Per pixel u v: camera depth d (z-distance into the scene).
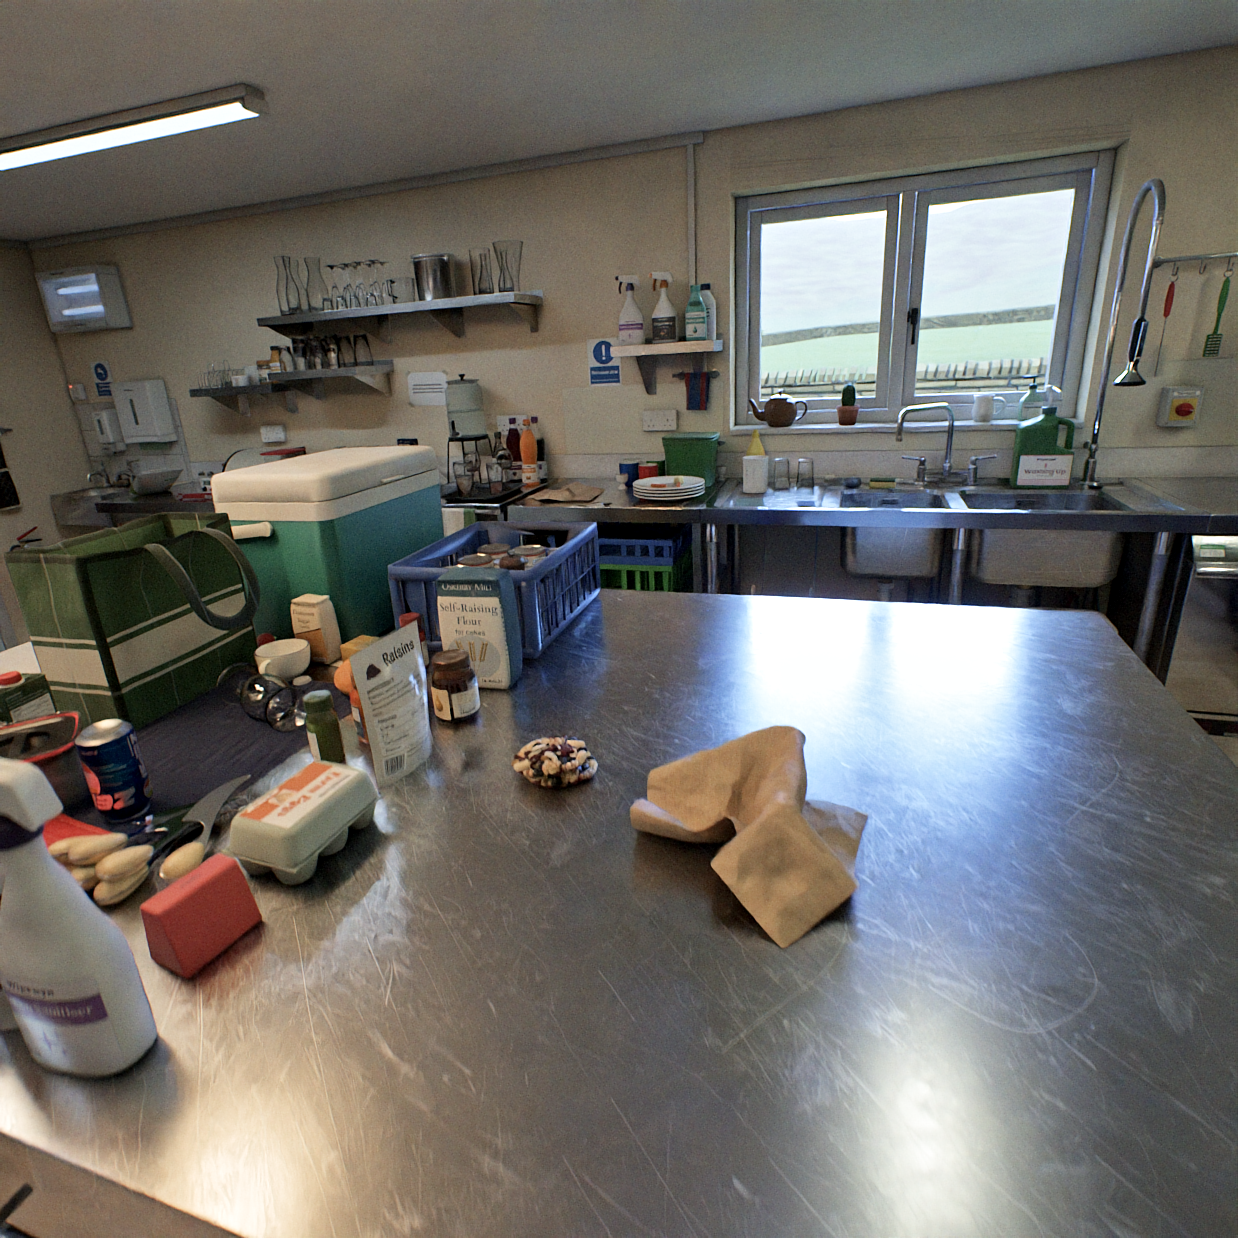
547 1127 0.516
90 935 0.549
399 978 0.652
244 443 3.921
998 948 0.643
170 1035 0.608
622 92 2.278
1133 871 0.724
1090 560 2.276
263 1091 0.555
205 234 3.576
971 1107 0.512
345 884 0.777
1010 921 0.672
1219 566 2.045
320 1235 0.460
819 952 0.651
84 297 3.937
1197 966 0.613
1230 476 2.538
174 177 2.901
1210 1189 0.455
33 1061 0.593
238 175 2.928
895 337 2.859
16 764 0.519
